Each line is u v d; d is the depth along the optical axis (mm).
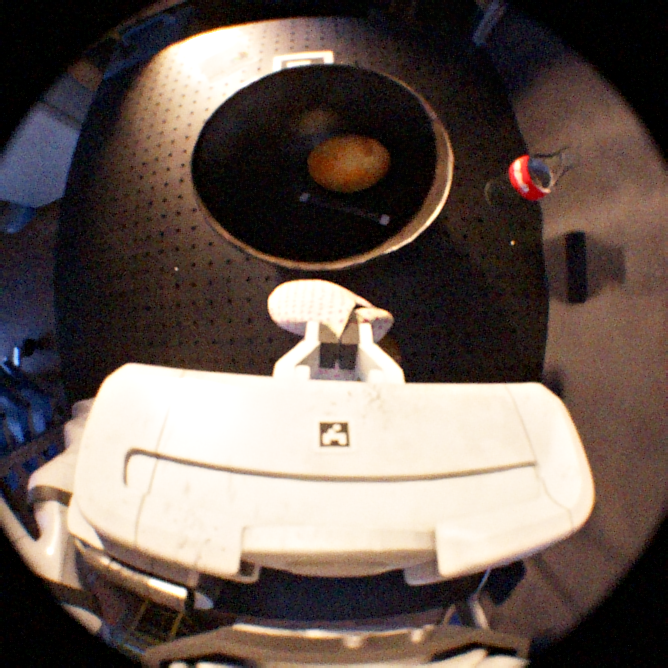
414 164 298
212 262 372
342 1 461
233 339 385
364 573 74
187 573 64
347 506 78
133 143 333
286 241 329
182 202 350
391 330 373
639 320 186
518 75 269
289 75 238
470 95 326
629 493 163
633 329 197
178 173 344
